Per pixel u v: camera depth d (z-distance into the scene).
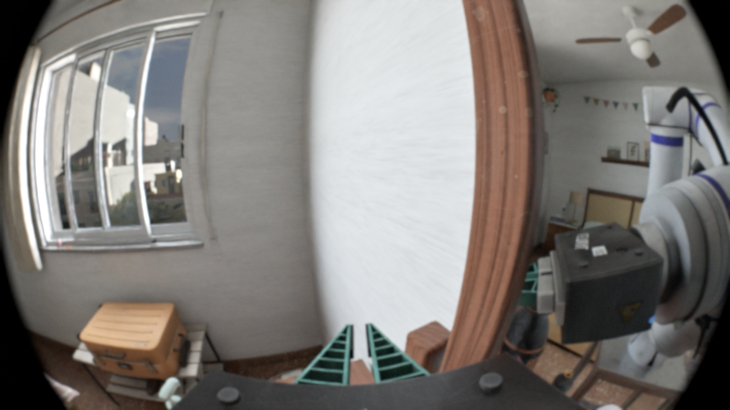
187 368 0.541
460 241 0.216
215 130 0.840
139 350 0.375
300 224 1.099
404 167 0.299
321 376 0.070
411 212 0.292
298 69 0.968
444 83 0.214
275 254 1.057
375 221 0.391
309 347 1.216
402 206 0.311
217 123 0.839
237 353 0.993
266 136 0.959
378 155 0.362
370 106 0.373
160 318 0.580
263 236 1.018
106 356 0.270
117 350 0.314
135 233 0.704
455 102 0.205
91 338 0.249
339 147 0.537
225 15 0.725
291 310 1.133
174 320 0.648
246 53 0.833
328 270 0.759
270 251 1.043
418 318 0.288
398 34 0.273
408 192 0.295
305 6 0.903
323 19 0.644
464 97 0.193
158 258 0.755
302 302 1.159
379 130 0.352
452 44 0.192
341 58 0.490
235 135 0.890
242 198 0.948
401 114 0.293
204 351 0.887
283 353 1.129
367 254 0.434
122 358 0.305
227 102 0.843
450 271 0.230
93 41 0.328
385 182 0.349
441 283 0.244
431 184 0.252
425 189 0.263
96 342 0.255
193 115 0.774
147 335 0.458
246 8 0.765
